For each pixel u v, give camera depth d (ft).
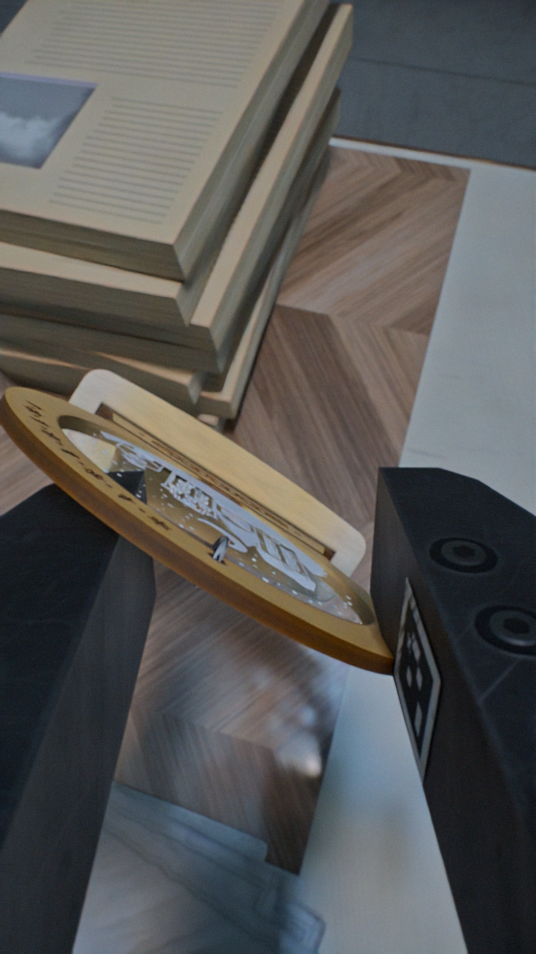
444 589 0.247
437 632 0.237
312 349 1.286
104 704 0.256
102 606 0.256
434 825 0.245
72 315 1.004
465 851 0.208
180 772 1.013
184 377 1.043
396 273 1.343
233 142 0.856
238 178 0.900
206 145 0.847
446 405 1.228
